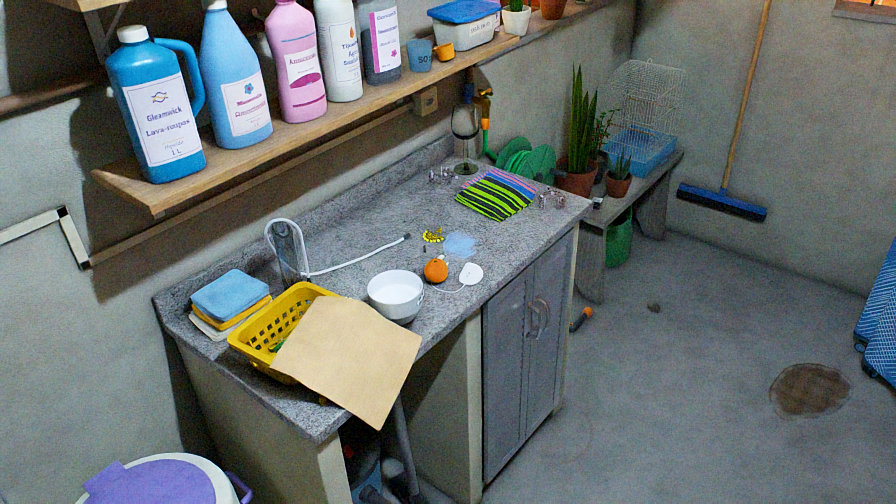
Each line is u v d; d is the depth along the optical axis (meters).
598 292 2.744
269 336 1.368
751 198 2.875
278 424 1.325
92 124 1.202
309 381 1.222
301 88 1.288
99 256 1.291
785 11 2.447
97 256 1.287
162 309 1.436
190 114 1.119
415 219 1.777
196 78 1.124
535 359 1.928
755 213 2.842
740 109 2.674
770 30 2.510
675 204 3.132
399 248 1.667
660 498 2.019
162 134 1.093
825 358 2.478
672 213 3.166
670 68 2.664
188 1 1.263
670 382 2.406
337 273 1.590
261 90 1.229
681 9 2.686
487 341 1.641
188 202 1.417
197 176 1.154
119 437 1.489
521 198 1.821
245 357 1.362
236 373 1.325
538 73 2.363
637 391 2.376
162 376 1.524
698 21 2.665
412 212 1.807
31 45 1.081
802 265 2.869
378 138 1.819
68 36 1.120
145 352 1.464
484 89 2.135
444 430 1.865
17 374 1.255
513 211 1.781
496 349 1.700
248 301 1.420
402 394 1.925
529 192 1.847
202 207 1.437
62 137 1.169
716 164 2.904
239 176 1.498
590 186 2.556
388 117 1.806
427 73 1.534
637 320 2.688
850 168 2.558
